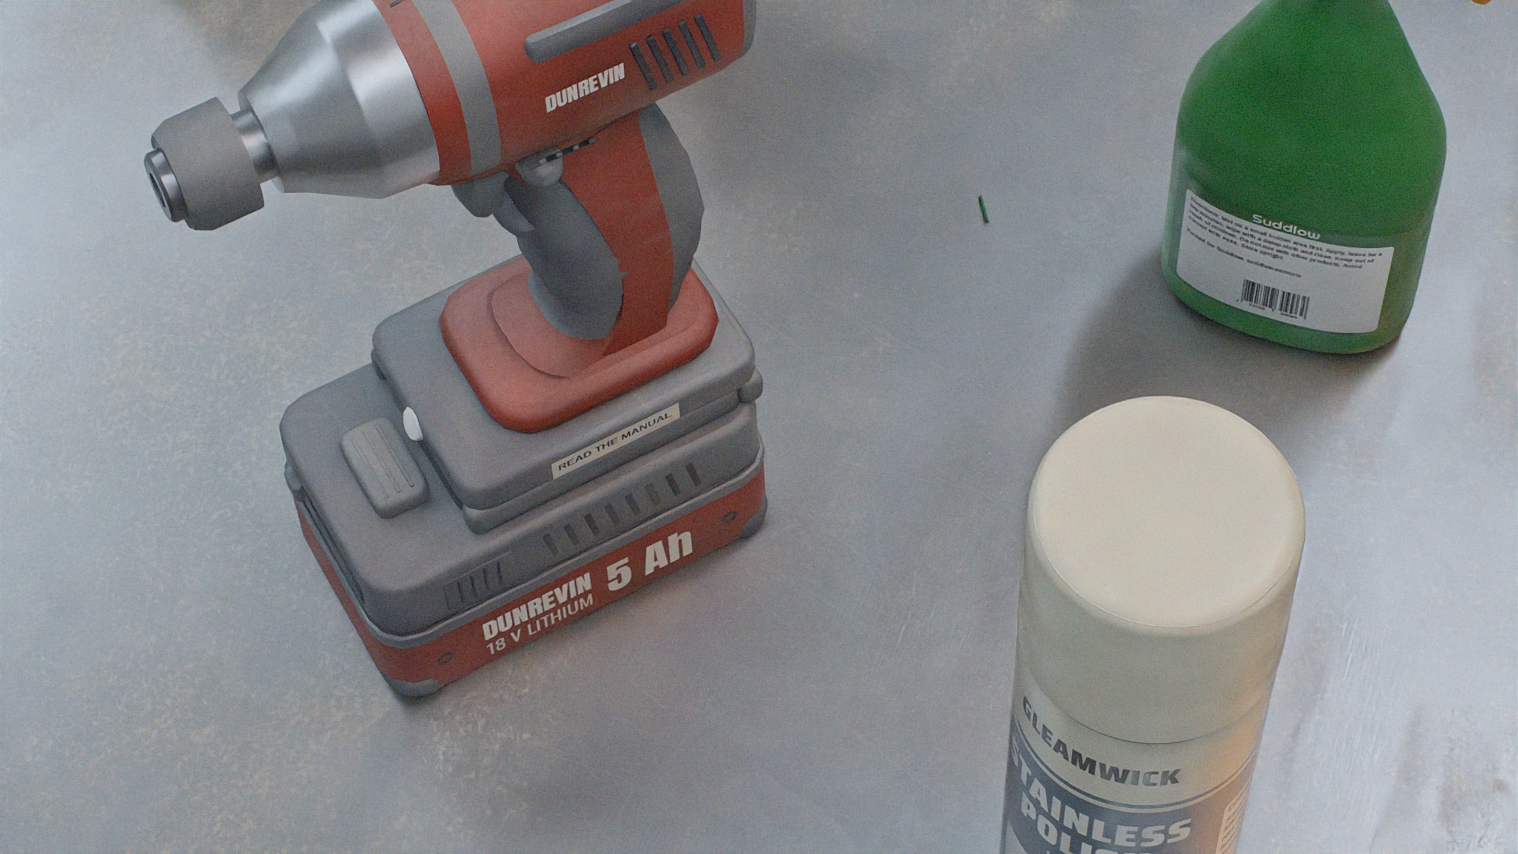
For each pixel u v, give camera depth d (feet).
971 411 3.163
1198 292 3.178
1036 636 2.386
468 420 2.853
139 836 2.920
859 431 3.154
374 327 3.244
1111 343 3.205
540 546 2.902
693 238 2.803
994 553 3.069
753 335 3.224
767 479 3.125
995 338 3.213
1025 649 2.430
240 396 3.200
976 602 3.039
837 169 3.341
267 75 2.455
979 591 3.045
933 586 3.050
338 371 3.214
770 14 3.467
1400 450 3.121
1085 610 2.285
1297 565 2.303
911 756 2.947
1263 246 3.066
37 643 3.042
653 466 2.910
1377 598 3.026
